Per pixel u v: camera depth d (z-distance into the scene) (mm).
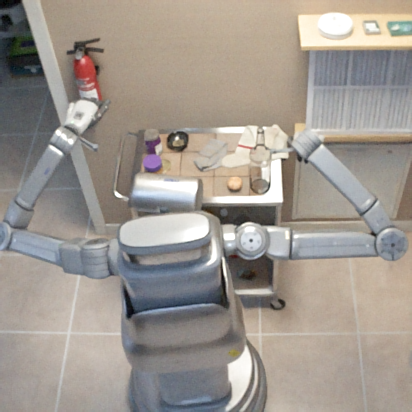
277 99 2663
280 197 2445
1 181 3756
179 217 1698
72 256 2075
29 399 2872
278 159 2570
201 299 1848
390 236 2025
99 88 2585
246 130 2674
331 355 2926
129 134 2702
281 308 3085
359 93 2566
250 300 3142
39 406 2848
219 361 2043
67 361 2987
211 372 2256
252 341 3000
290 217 3299
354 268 3220
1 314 3171
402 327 2991
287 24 2361
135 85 2627
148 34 2420
